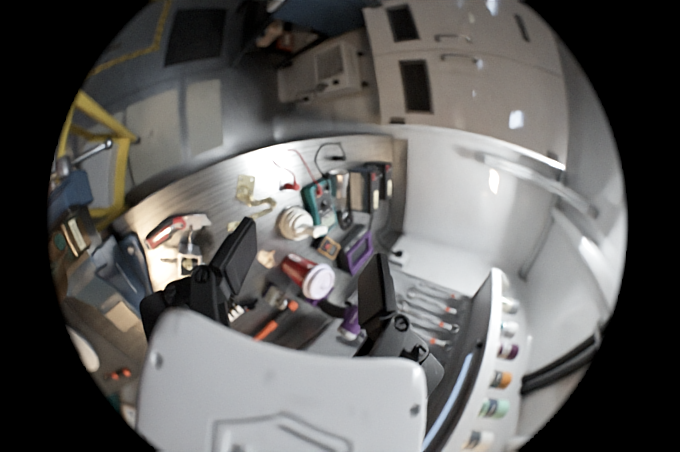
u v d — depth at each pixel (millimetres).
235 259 70
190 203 227
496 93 208
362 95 782
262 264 401
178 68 311
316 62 664
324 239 525
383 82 454
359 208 610
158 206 168
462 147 585
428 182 800
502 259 602
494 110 249
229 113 811
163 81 280
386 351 53
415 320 527
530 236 427
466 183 650
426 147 719
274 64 858
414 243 961
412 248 923
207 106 654
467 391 135
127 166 315
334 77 662
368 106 802
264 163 338
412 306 574
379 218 888
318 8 252
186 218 216
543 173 279
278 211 405
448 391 206
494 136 296
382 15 235
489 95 232
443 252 845
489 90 221
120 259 83
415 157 787
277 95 1034
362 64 654
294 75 949
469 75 238
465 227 739
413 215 948
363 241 683
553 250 243
